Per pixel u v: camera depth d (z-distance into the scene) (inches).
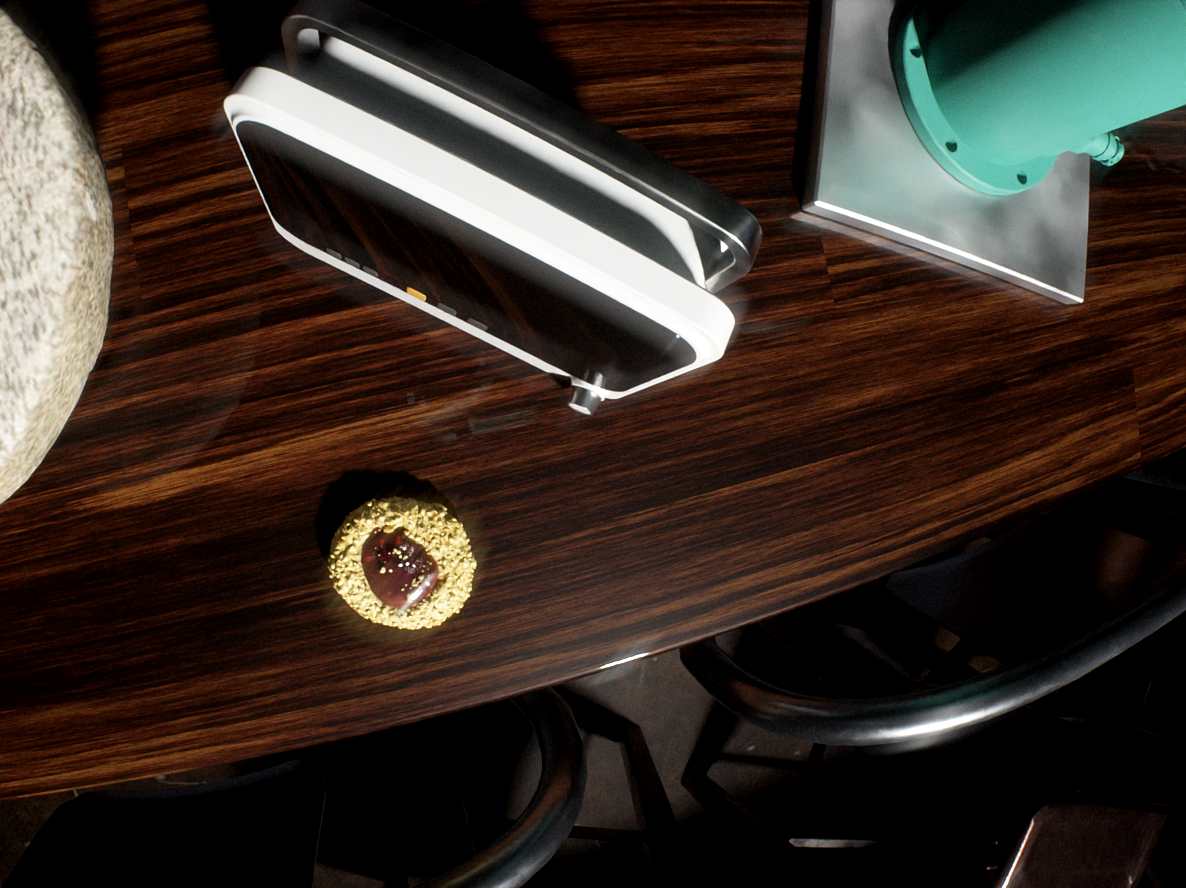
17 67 5.94
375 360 11.38
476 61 6.53
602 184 8.17
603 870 51.14
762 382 13.06
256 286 10.82
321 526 11.29
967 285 14.19
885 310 13.67
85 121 6.77
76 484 10.19
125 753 10.52
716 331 7.54
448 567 11.22
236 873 11.28
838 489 13.59
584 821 50.51
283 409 11.04
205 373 10.69
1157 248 15.93
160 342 10.46
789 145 12.98
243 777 14.48
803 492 13.40
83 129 6.61
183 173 10.38
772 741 54.05
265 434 10.99
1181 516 66.45
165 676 10.69
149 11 9.96
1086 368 15.28
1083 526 18.26
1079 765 32.80
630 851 51.60
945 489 14.27
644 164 6.98
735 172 12.73
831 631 54.73
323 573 11.33
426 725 42.74
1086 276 15.17
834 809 56.16
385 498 11.23
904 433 13.92
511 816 49.08
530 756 49.20
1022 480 14.86
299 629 11.26
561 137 6.74
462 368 11.73
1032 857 25.19
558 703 15.61
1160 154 15.92
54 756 10.16
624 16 12.06
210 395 10.73
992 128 11.98
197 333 10.62
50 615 10.12
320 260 11.06
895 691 36.60
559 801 12.17
